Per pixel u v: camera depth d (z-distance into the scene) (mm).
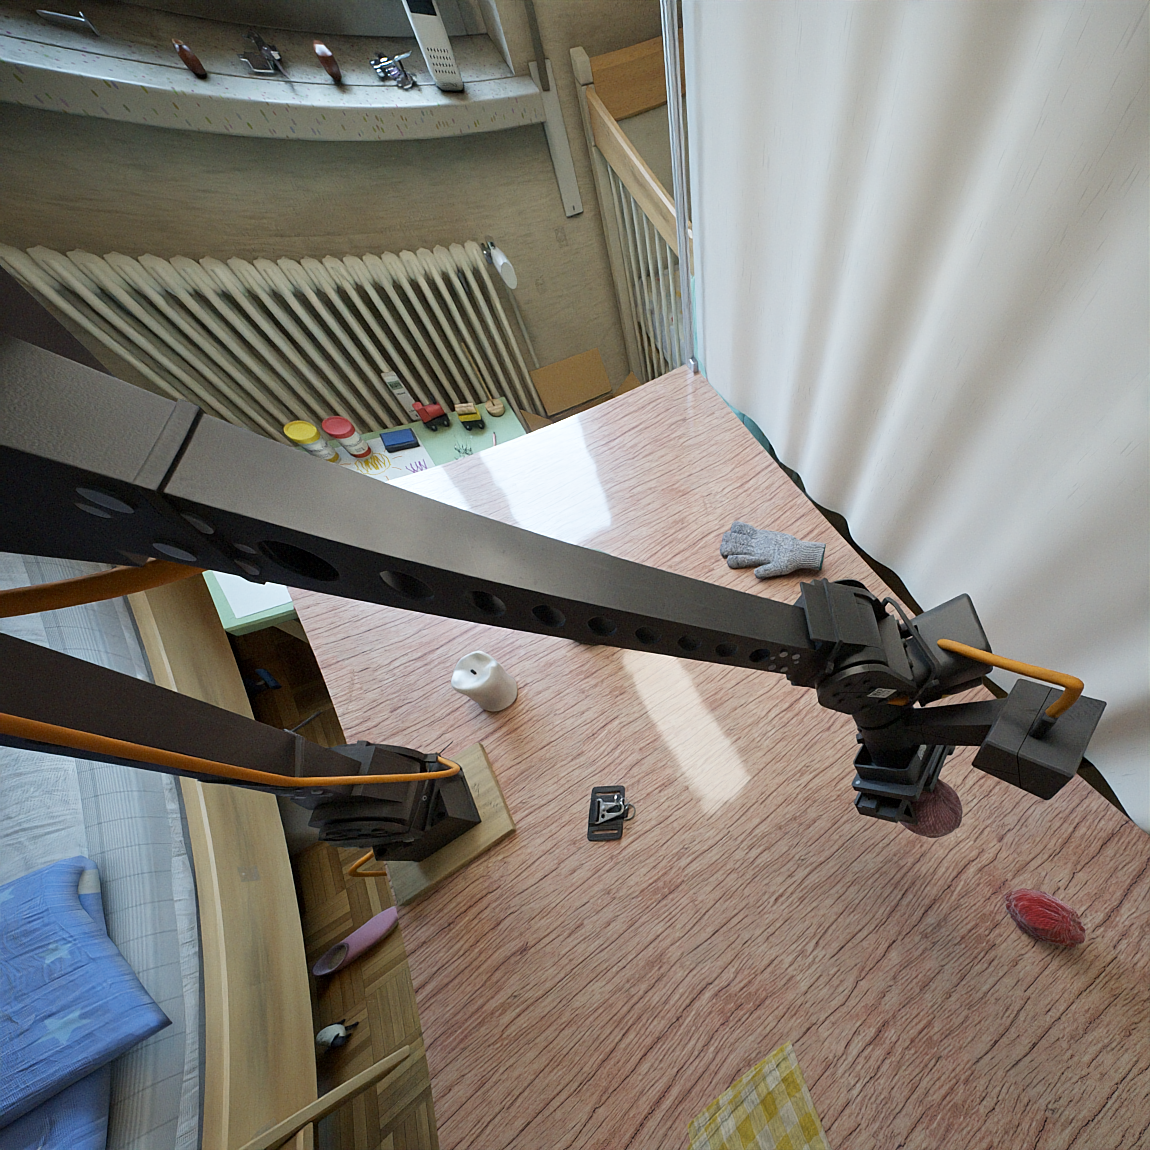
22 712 226
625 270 1342
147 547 144
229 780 314
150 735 259
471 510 809
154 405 137
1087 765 1093
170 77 967
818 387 731
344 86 1040
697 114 740
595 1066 481
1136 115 394
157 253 1069
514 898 545
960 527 619
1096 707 254
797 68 588
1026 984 525
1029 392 496
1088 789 621
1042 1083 492
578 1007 501
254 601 1003
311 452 1141
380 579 157
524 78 1135
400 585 172
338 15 1086
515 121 1126
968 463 578
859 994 512
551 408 1444
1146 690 522
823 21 549
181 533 140
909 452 626
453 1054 487
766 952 525
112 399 134
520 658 687
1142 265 411
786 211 662
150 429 134
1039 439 500
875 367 623
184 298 1051
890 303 570
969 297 498
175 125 972
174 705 268
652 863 564
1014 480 535
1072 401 468
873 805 368
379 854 492
